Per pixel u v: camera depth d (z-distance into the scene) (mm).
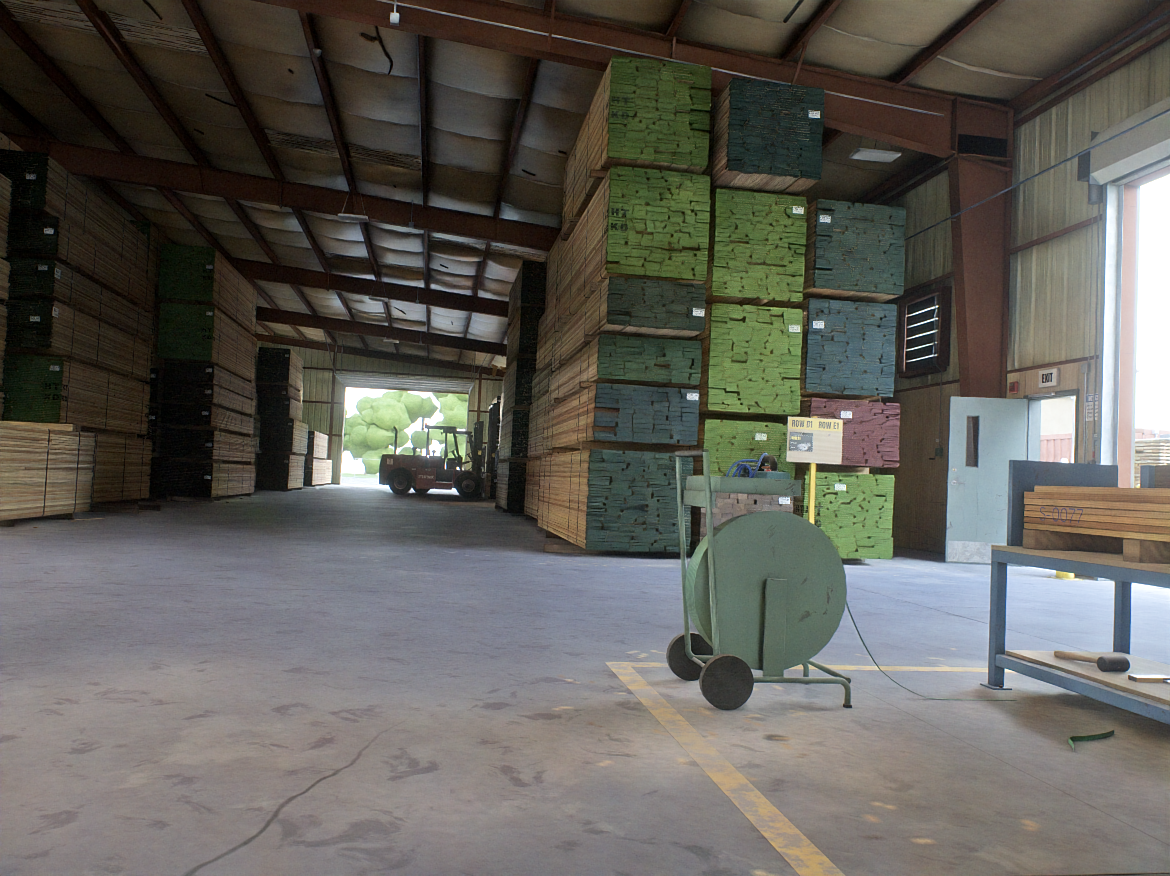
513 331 22108
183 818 2140
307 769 2526
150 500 18583
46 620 4613
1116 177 9885
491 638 4685
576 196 12178
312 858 1954
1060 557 3652
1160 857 2183
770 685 3879
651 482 9934
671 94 10074
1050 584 9222
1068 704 3786
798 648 3587
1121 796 2625
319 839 2055
